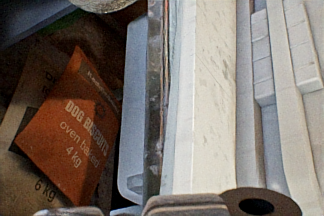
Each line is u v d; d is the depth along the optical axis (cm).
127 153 61.6
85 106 101.4
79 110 99.0
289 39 46.8
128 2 67.3
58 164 91.3
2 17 84.0
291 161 34.9
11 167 89.7
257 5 59.2
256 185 35.7
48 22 76.4
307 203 33.5
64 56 130.1
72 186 94.6
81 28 212.3
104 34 229.8
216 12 48.9
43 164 89.3
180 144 32.4
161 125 49.3
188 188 29.4
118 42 240.4
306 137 36.8
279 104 40.2
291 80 41.6
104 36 229.2
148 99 52.7
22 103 98.9
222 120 39.0
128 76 70.5
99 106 106.5
